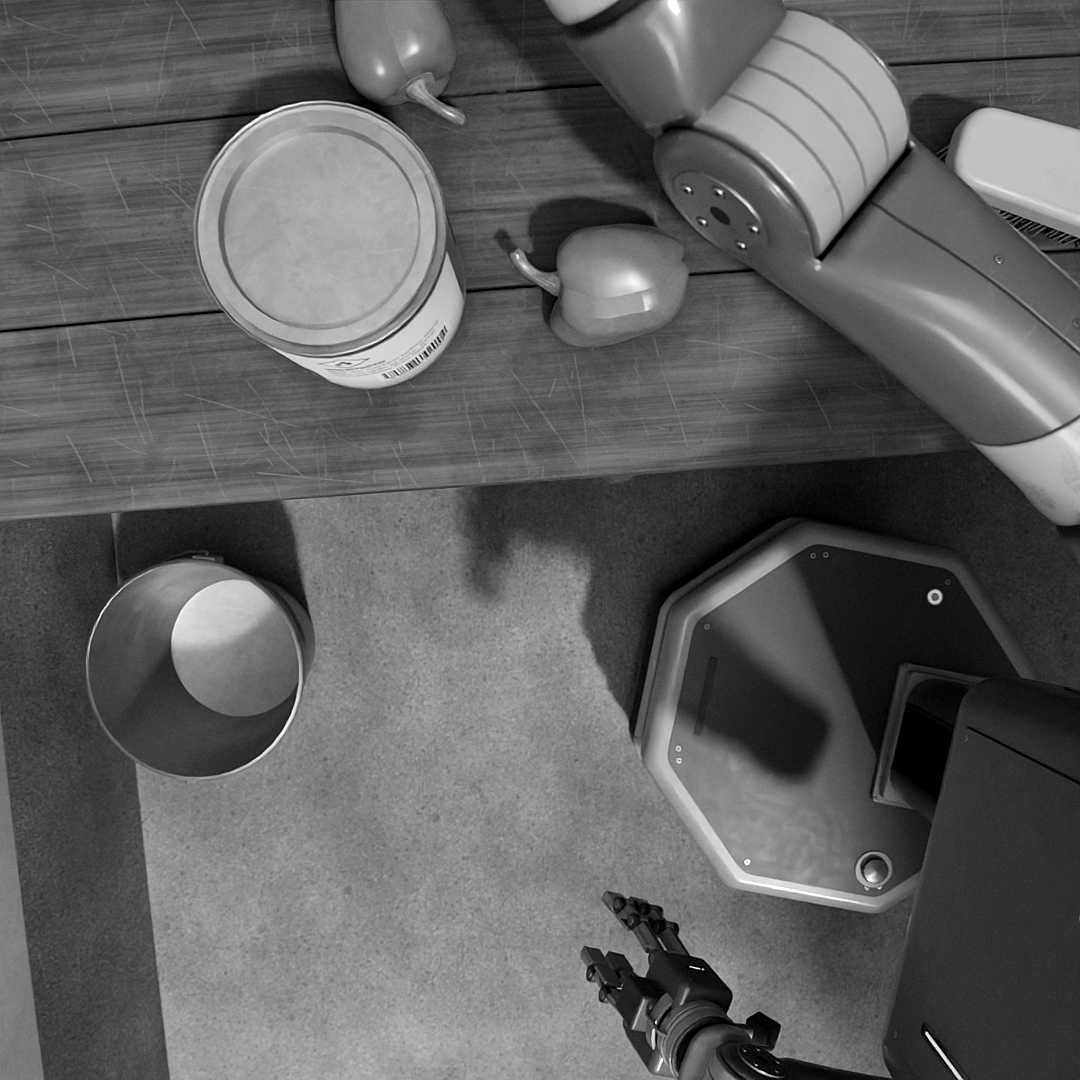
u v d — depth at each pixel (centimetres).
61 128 61.7
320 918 146.4
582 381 61.8
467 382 62.0
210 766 123.7
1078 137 55.0
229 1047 147.8
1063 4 59.8
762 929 144.9
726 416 61.7
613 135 60.9
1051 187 55.2
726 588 116.6
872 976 144.9
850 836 117.6
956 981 53.9
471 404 62.1
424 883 145.7
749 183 39.2
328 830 145.6
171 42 61.2
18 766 112.9
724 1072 66.0
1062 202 55.2
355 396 62.2
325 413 62.3
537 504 142.2
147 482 62.8
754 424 61.7
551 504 142.1
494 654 143.5
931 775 104.2
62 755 123.6
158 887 146.7
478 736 144.2
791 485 141.2
